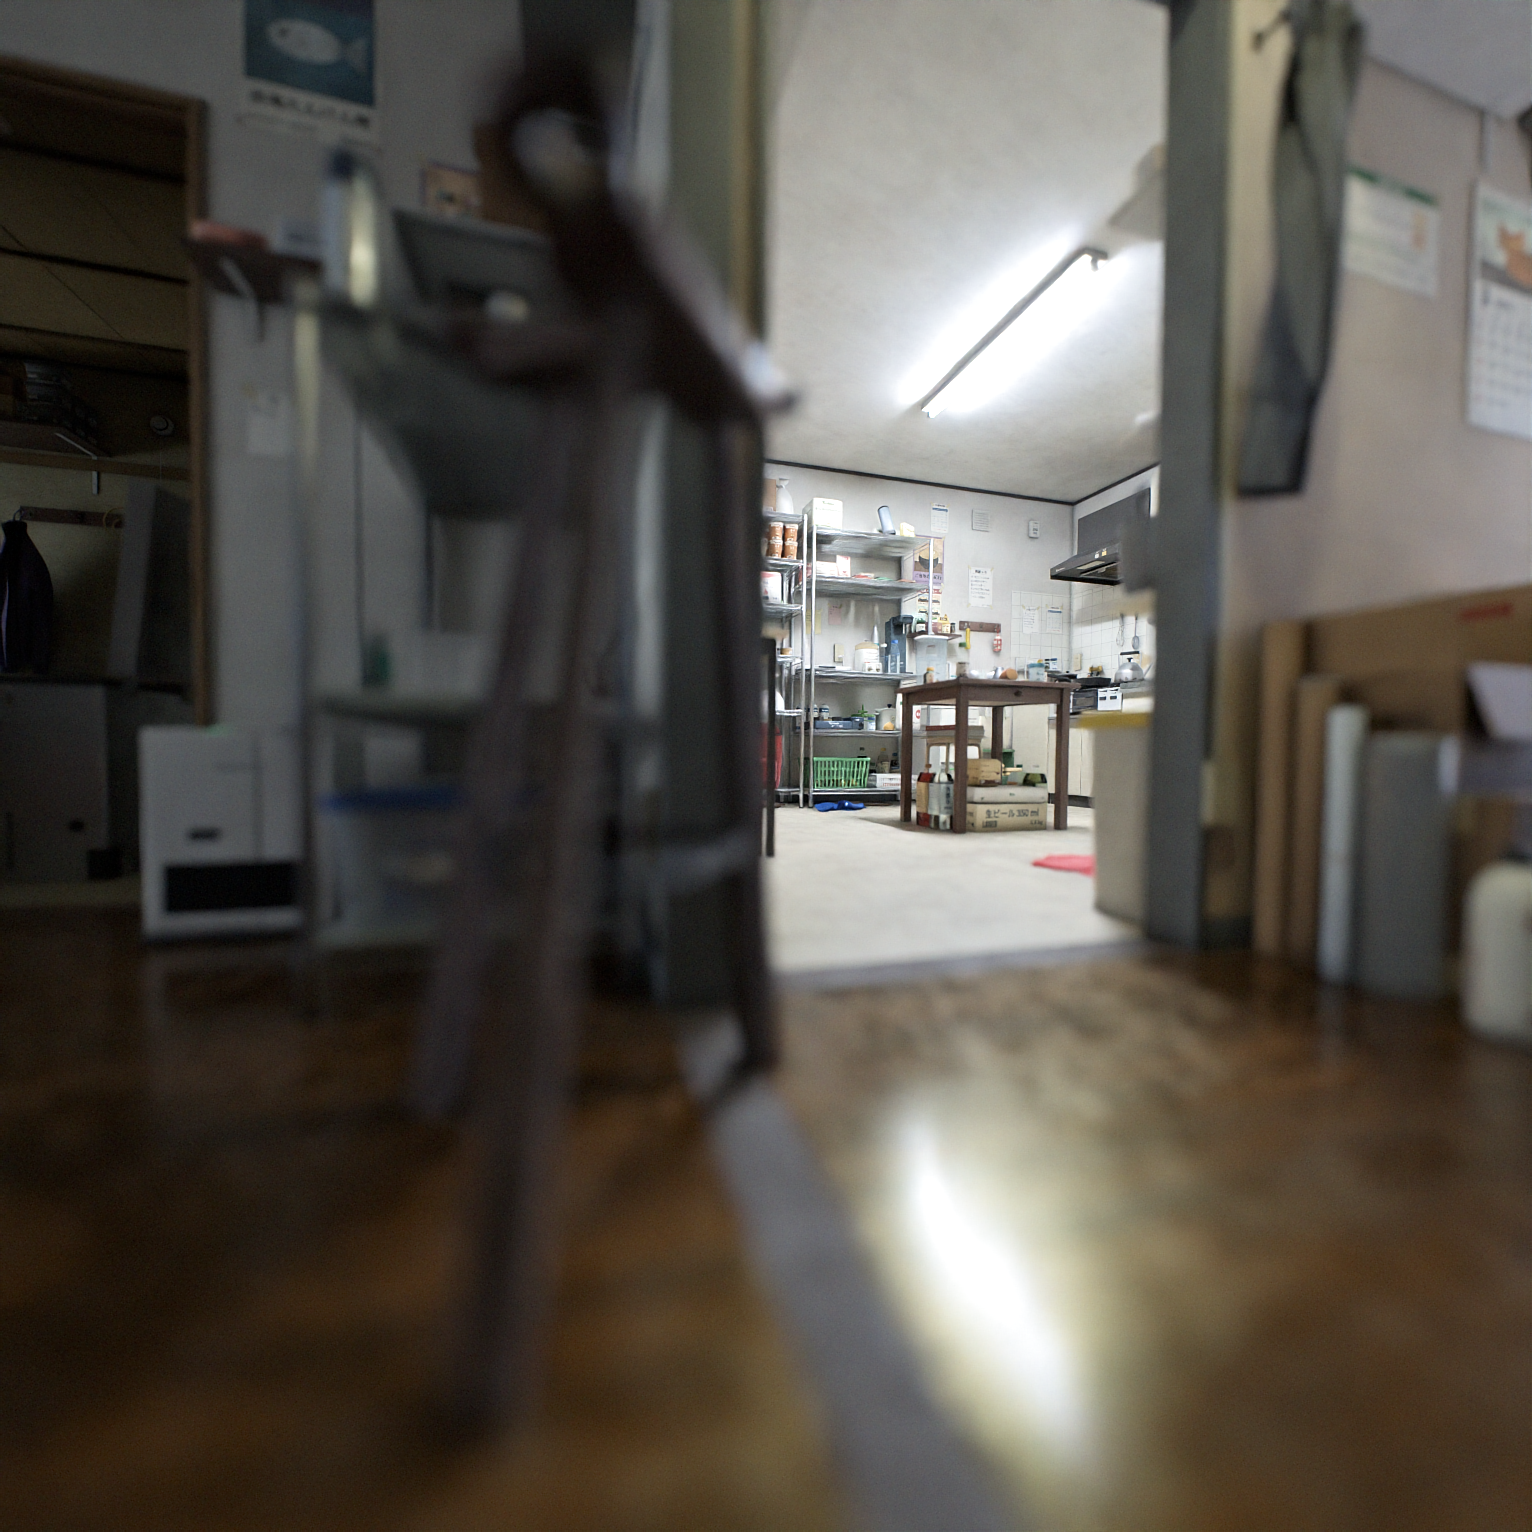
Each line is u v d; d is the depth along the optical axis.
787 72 1.456
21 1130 0.620
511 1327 0.360
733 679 0.669
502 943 1.232
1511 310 1.434
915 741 4.691
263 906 1.255
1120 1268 0.469
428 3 1.572
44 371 3.091
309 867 0.867
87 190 2.294
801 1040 0.834
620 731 0.979
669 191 0.883
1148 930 1.322
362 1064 0.758
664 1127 0.640
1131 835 1.427
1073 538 5.142
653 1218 0.515
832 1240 0.494
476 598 1.647
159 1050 0.786
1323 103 1.078
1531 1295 0.446
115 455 3.417
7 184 2.269
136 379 3.431
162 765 1.202
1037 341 3.115
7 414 3.045
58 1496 0.318
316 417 1.535
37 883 1.703
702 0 0.887
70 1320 0.416
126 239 2.520
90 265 2.647
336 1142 0.609
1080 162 2.161
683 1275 0.460
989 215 2.382
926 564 4.791
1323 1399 0.374
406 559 1.599
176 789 1.210
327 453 1.544
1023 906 1.568
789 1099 0.693
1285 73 1.091
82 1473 0.328
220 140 1.464
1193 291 1.225
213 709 1.497
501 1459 0.339
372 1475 0.330
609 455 0.440
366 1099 0.683
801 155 2.148
